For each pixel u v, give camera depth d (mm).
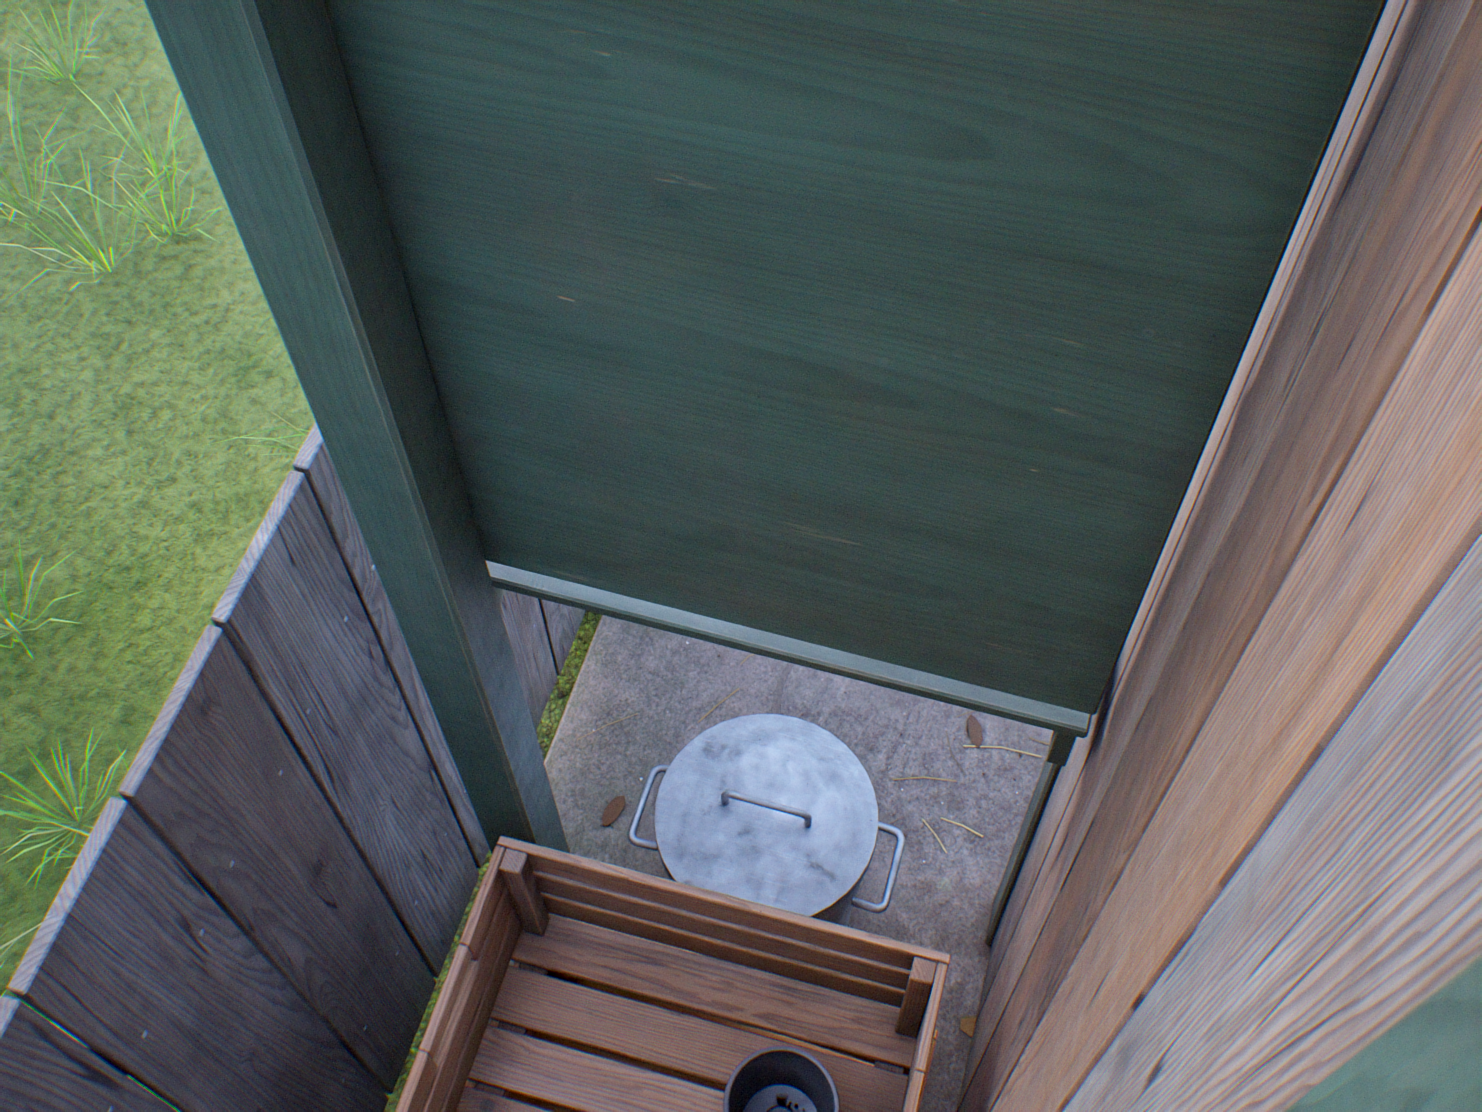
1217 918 562
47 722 2256
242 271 2697
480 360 994
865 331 862
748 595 1147
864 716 2224
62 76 2924
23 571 2388
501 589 1342
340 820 1553
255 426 2526
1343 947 390
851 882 1781
